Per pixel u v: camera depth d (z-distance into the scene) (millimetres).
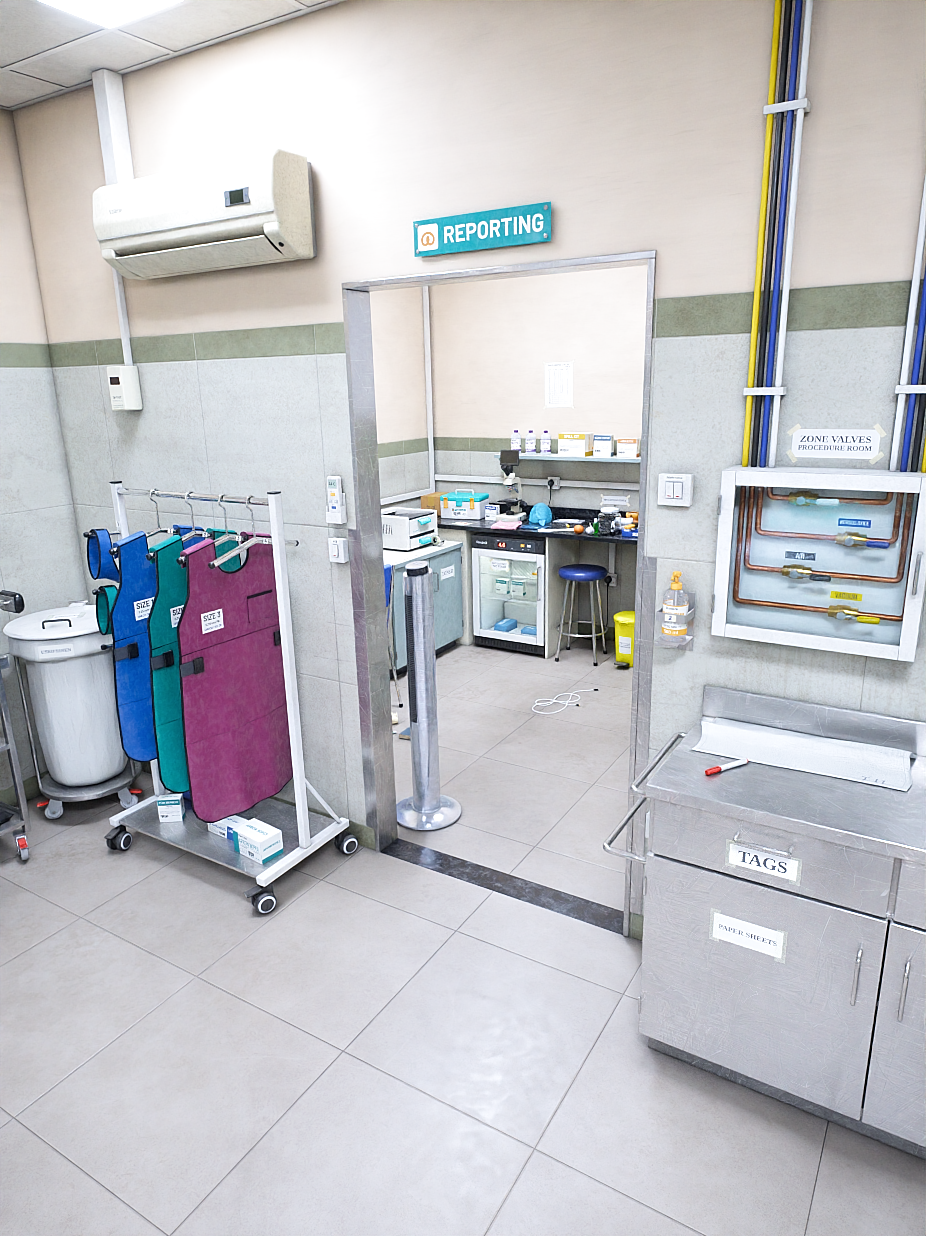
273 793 3174
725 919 1970
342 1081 2191
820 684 2194
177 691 2961
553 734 4295
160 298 3132
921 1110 1833
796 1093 1988
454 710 4640
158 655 2866
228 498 2787
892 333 1907
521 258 2339
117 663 2972
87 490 3662
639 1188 1883
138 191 2774
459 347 5861
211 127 2800
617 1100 2113
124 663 2990
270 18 2537
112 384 3264
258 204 2520
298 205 2575
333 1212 1845
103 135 2970
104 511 3635
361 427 2822
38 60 2816
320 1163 1962
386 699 3159
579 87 2140
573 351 5426
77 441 3611
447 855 3220
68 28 2573
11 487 3494
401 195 2488
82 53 2766
